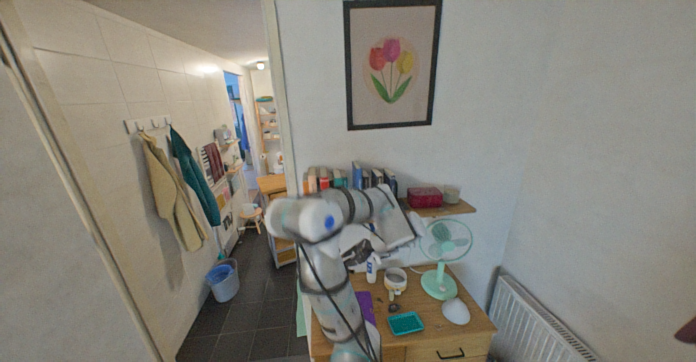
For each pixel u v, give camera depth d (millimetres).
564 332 1062
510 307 1321
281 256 2783
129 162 1524
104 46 1409
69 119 1174
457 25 996
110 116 1411
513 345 1325
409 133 1142
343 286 495
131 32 1633
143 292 1431
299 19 935
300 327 1970
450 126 1150
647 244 810
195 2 1398
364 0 920
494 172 1264
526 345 1233
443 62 1043
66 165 1055
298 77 1008
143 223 1599
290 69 995
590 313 1007
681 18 696
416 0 937
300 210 463
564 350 1035
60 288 985
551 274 1168
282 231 502
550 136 1116
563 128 1055
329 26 953
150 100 1766
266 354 1787
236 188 3204
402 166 1200
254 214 3333
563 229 1091
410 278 1325
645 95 785
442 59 1038
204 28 1900
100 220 1194
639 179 817
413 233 757
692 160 698
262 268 2696
